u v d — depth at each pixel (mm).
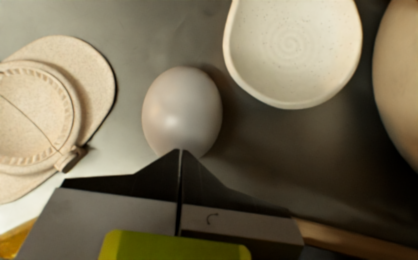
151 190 124
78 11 326
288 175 327
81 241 97
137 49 327
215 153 324
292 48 326
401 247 316
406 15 272
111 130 319
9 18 321
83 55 318
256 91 298
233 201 127
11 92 306
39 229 98
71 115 297
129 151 319
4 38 319
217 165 323
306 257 294
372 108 338
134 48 327
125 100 322
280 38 326
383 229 330
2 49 318
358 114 337
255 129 329
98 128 318
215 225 111
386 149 336
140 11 330
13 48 319
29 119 313
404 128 282
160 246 85
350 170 332
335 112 335
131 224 105
